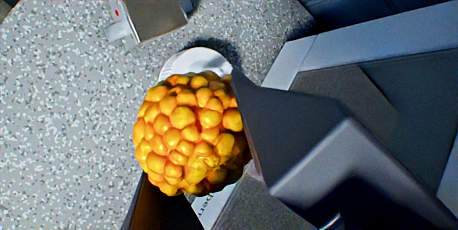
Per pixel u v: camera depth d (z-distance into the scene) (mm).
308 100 81
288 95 90
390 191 73
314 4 432
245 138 133
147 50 340
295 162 70
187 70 335
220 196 313
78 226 308
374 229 76
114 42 326
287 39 417
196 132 121
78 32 311
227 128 128
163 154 126
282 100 91
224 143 124
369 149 68
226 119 127
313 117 75
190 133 121
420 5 349
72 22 308
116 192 324
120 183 326
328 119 70
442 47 224
